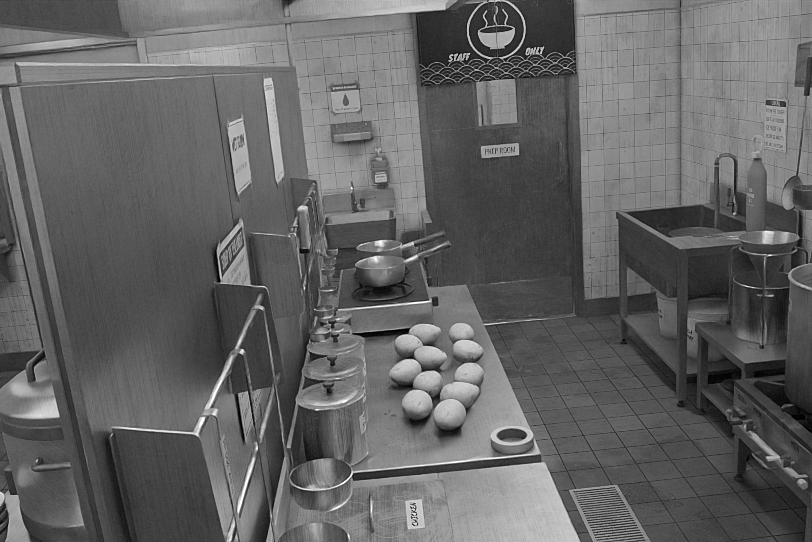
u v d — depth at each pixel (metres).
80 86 0.792
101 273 0.806
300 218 1.837
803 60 3.296
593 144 4.896
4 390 1.552
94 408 0.753
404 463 1.859
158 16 3.117
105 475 0.763
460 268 5.130
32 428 1.457
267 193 2.053
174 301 1.072
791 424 2.630
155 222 1.016
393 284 2.797
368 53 4.693
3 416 1.486
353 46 4.678
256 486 1.528
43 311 0.704
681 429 3.558
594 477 3.226
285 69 2.753
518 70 4.691
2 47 4.576
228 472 0.875
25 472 1.504
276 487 1.760
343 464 1.353
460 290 3.215
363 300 2.765
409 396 2.071
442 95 4.837
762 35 3.744
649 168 4.951
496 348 4.759
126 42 4.643
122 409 0.830
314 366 2.063
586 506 3.024
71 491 1.492
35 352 5.080
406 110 4.791
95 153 0.819
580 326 5.008
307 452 1.880
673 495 3.041
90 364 0.754
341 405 1.820
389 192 4.889
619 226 4.450
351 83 4.731
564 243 5.118
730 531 2.780
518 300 5.204
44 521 1.523
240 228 1.591
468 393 2.093
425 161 4.869
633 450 3.413
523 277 5.166
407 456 1.891
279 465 1.832
